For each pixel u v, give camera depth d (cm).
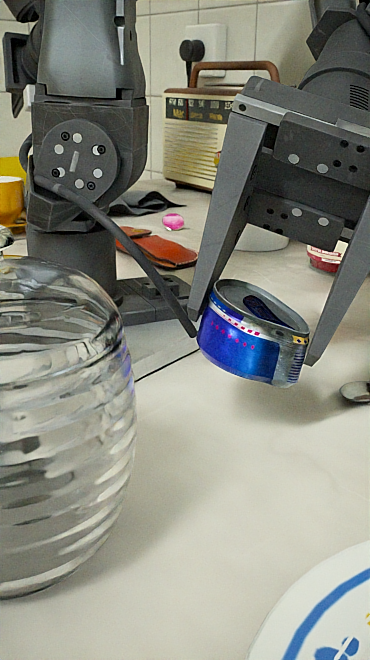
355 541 26.1
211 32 108.6
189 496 28.8
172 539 26.1
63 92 37.9
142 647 21.1
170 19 120.7
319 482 29.9
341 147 30.1
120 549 25.5
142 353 39.9
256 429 34.3
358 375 40.8
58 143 38.3
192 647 21.1
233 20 108.3
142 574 24.2
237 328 30.5
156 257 62.8
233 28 108.7
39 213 39.3
